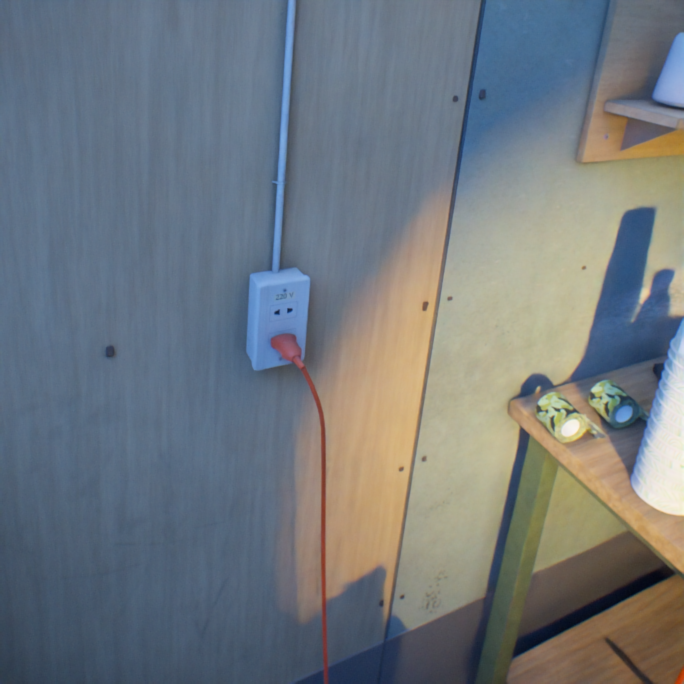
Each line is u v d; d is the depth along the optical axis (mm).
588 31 857
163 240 685
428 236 851
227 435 810
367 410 907
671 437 804
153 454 770
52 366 676
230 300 747
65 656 811
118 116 622
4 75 567
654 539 804
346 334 843
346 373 866
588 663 1242
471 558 1147
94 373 701
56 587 771
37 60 575
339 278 808
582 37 856
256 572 915
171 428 769
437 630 1175
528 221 926
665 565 1523
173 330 727
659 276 1119
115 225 657
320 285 798
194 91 647
